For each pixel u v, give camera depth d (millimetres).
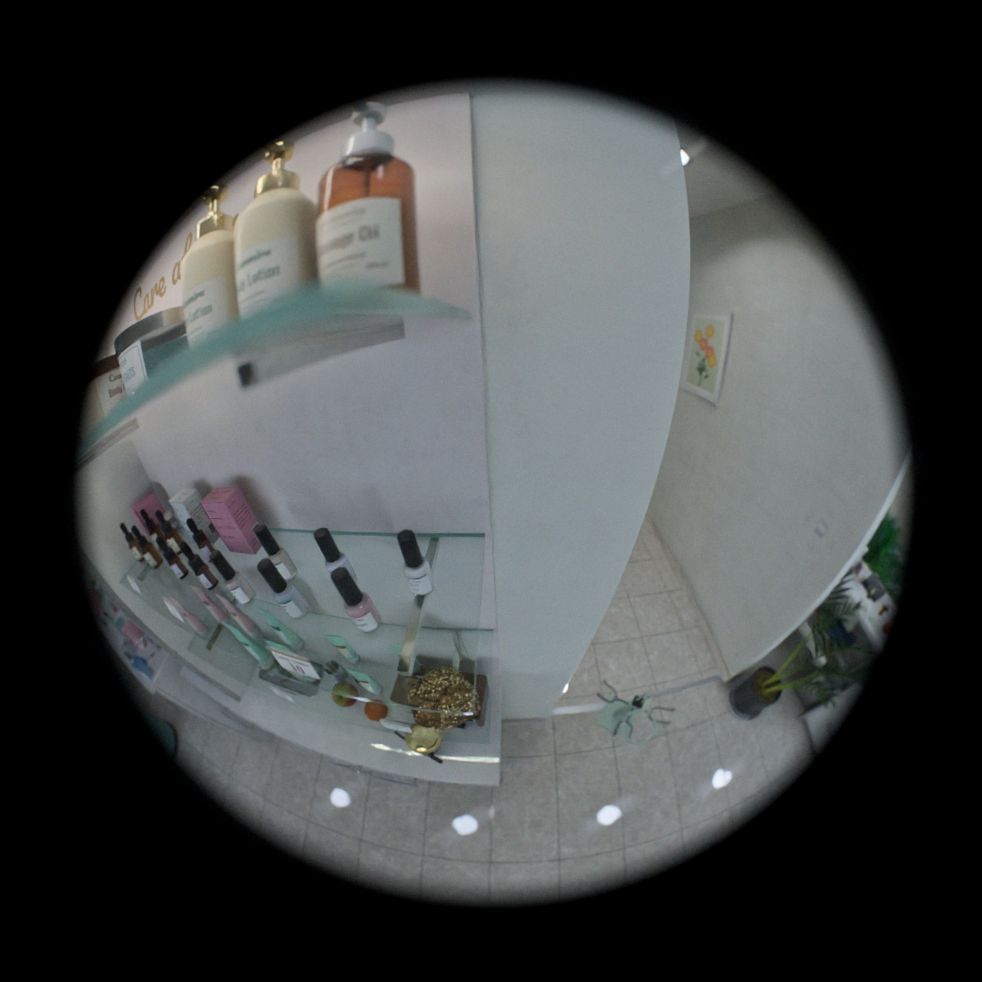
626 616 1645
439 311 108
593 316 226
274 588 218
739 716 882
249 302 101
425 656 610
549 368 258
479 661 612
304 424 279
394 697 503
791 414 800
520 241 188
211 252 78
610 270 198
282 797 596
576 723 1115
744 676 1058
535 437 301
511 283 213
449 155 125
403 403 269
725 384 1256
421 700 359
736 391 1172
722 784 589
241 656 552
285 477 322
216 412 262
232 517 284
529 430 297
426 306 88
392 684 633
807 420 708
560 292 215
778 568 896
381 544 384
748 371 1041
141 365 90
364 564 412
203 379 233
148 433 267
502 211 171
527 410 284
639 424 286
